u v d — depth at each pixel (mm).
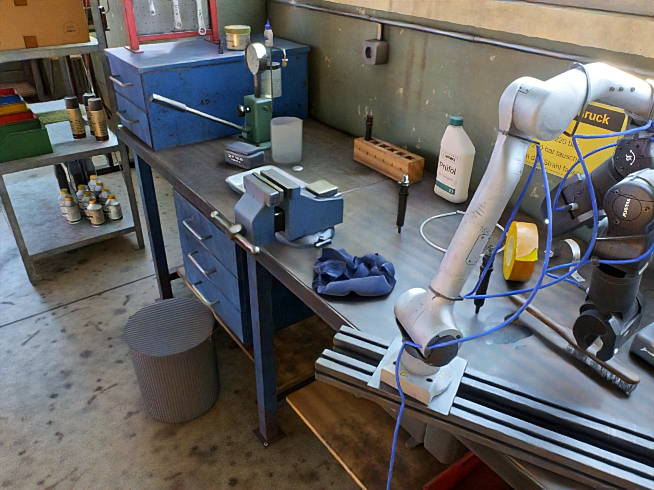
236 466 1731
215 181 1595
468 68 1507
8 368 2095
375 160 1674
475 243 714
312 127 2049
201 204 1509
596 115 1245
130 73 1741
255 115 1784
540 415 800
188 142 1861
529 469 752
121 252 2861
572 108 625
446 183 1486
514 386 836
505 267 1174
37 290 2549
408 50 1674
